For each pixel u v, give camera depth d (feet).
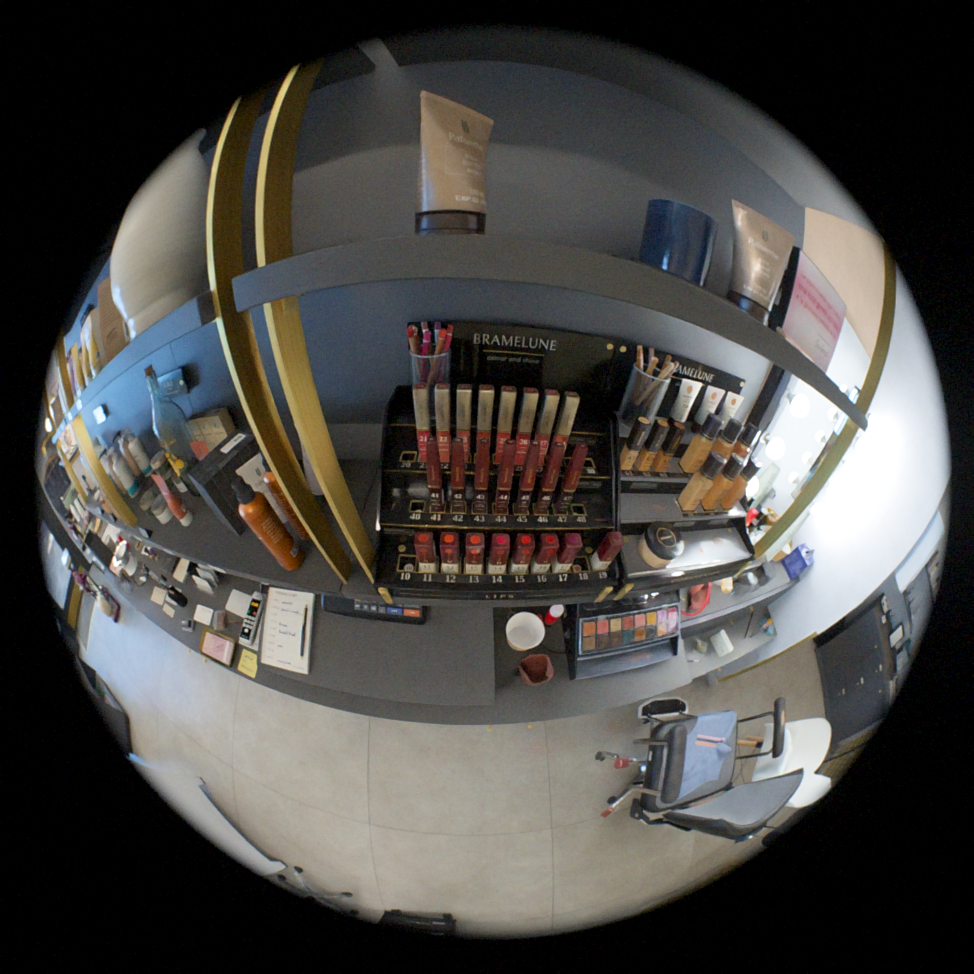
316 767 2.402
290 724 2.863
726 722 2.047
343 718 3.256
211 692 2.593
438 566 1.173
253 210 0.576
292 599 1.804
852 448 1.582
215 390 1.245
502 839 1.873
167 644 2.736
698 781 1.466
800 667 3.273
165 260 0.264
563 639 2.136
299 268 0.301
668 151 0.476
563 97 0.344
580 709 1.689
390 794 2.376
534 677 1.868
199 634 1.514
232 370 0.437
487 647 1.840
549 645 2.096
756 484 1.605
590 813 2.189
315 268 0.308
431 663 1.733
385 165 0.617
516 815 2.276
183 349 0.969
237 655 1.547
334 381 1.359
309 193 0.628
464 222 0.449
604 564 1.185
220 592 1.920
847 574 1.494
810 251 0.548
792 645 2.174
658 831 1.481
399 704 1.641
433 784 2.655
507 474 1.058
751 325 0.362
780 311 0.618
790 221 0.453
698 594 2.370
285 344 0.448
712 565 1.209
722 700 3.418
